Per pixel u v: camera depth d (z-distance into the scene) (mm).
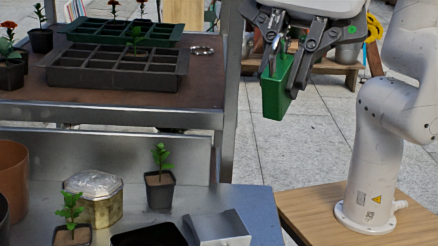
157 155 815
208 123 925
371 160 985
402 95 907
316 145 3124
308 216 1076
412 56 875
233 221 776
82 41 1239
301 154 2994
